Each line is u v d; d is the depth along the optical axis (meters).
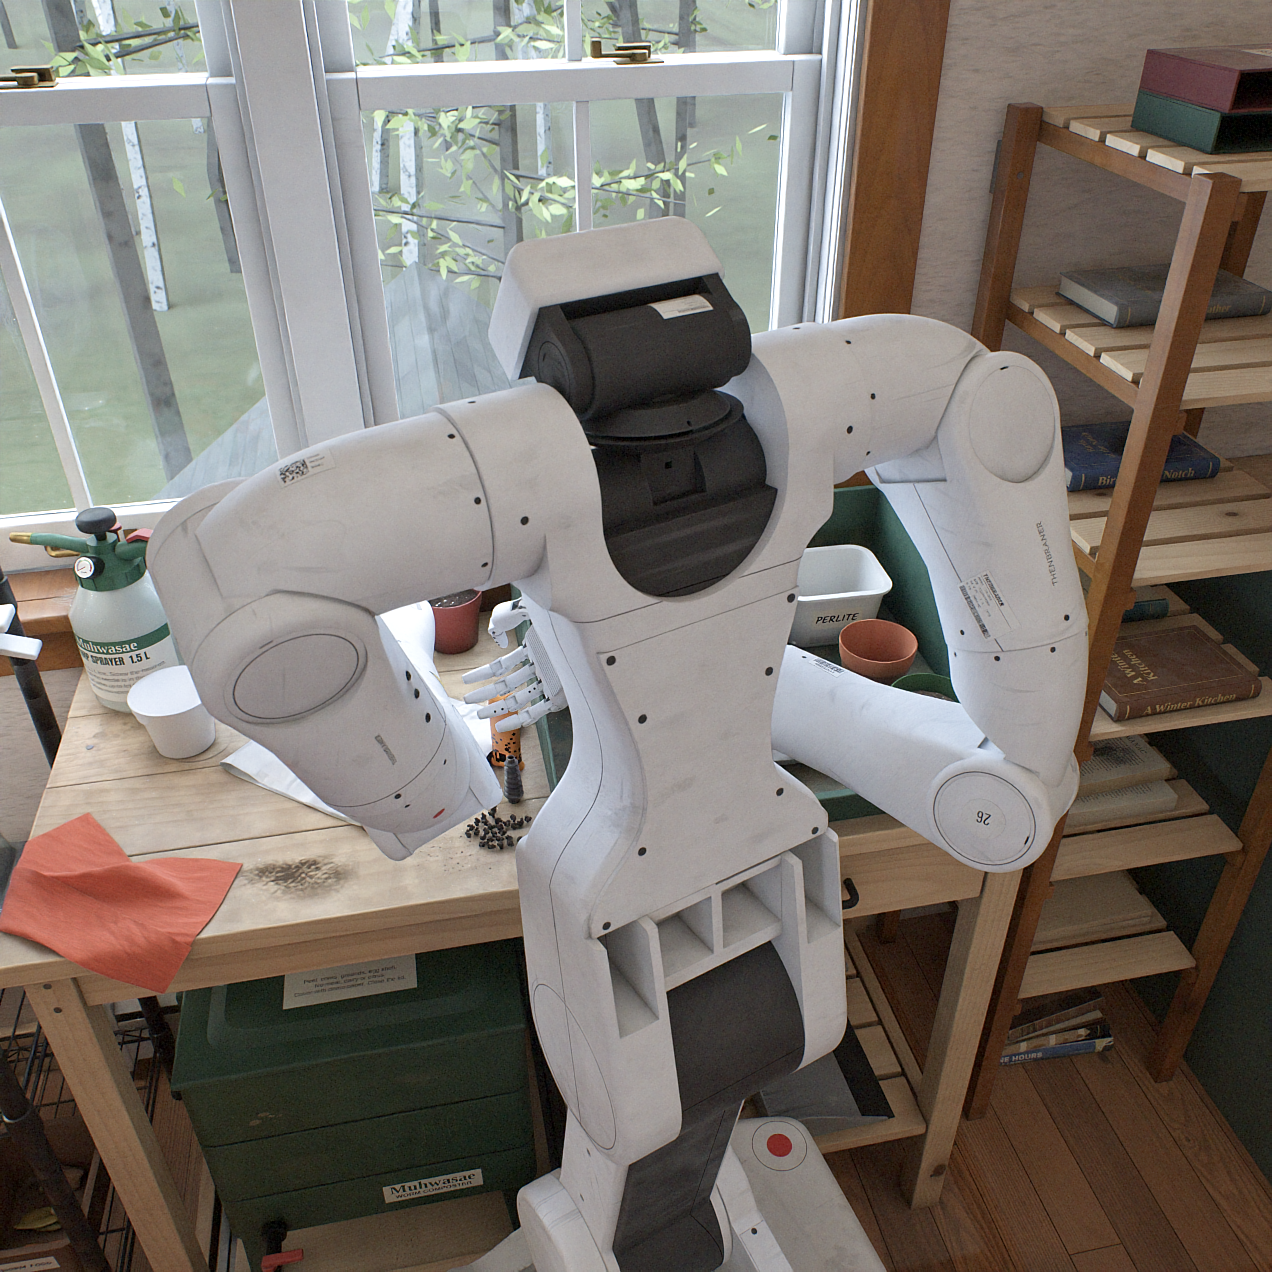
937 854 1.276
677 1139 0.958
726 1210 1.139
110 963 1.086
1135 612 1.593
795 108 1.393
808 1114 1.599
